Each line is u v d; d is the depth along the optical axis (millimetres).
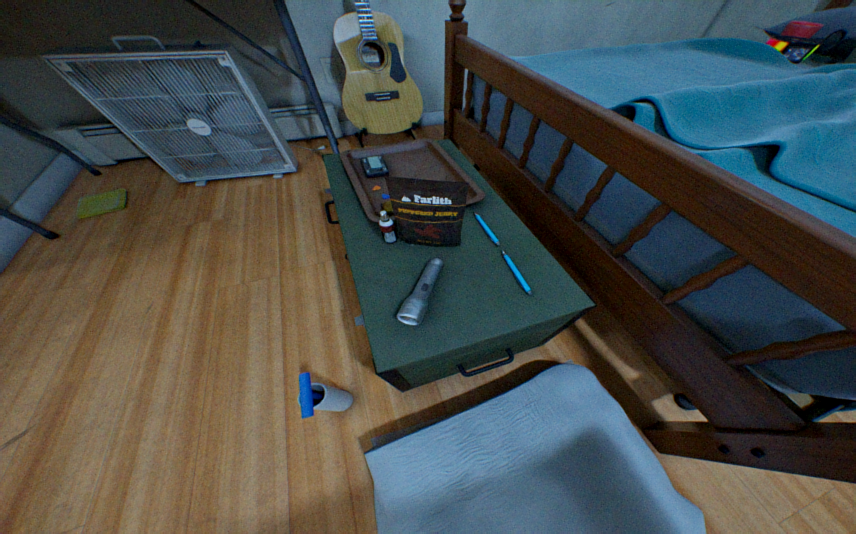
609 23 1544
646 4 1520
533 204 798
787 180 476
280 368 735
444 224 521
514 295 513
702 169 384
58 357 739
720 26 1709
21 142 1116
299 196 1218
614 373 749
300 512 553
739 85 651
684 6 1595
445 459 500
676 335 509
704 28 1754
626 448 519
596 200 595
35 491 564
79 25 978
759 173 498
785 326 399
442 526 446
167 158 1193
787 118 660
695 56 1016
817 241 304
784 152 473
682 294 477
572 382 607
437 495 471
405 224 527
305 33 1182
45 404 666
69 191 1200
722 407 473
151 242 1018
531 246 597
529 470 472
